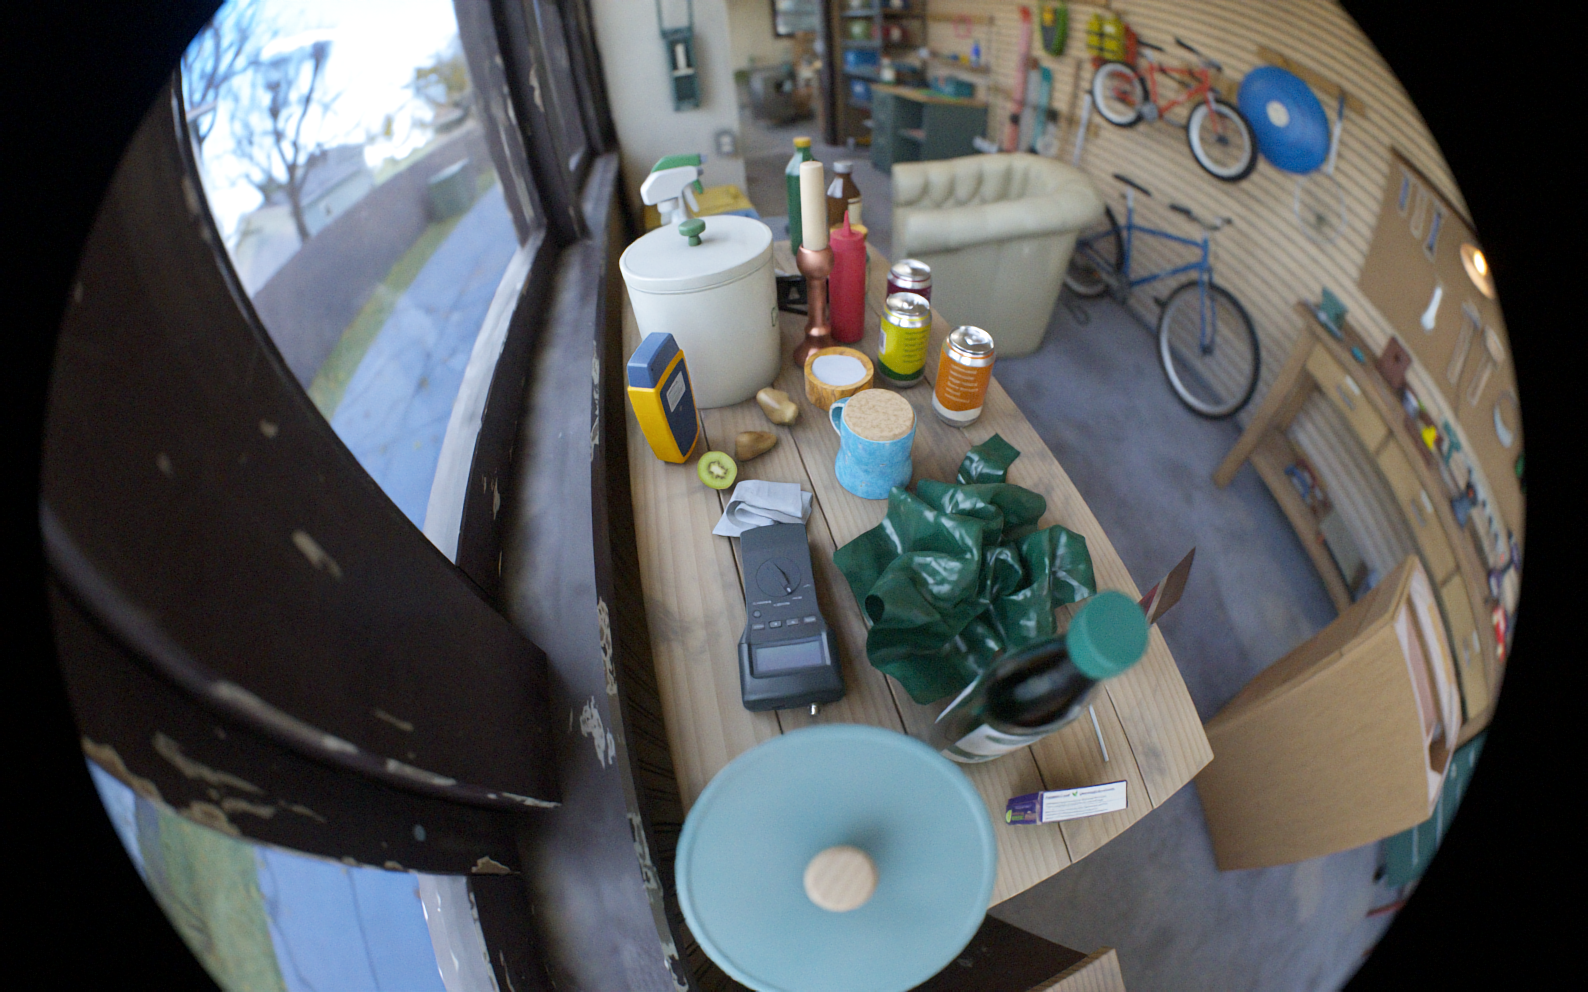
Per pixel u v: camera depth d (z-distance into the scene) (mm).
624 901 254
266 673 94
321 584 142
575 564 430
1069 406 1792
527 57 553
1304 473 1198
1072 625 206
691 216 774
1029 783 351
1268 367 1400
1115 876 787
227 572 85
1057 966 259
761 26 5820
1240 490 1465
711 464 552
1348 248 678
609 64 1328
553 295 759
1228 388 1701
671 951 233
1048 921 757
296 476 136
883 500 549
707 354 583
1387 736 242
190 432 70
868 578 468
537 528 458
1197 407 1685
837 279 642
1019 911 796
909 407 504
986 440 592
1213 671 1071
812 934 180
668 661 453
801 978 163
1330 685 455
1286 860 423
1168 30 923
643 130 1621
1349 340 730
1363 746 308
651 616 482
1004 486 459
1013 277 1656
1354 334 732
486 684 266
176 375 60
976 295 1758
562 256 870
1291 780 510
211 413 82
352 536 173
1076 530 503
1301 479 1159
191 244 52
